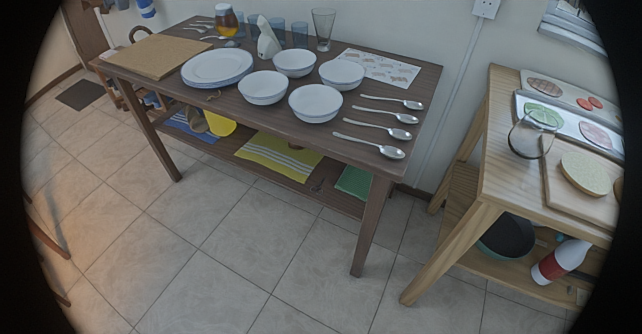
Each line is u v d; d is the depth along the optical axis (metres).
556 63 0.766
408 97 0.808
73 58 2.554
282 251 1.287
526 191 0.488
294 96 0.736
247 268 1.226
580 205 0.442
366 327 1.055
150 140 1.311
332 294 1.150
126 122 1.980
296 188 1.034
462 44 0.885
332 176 1.077
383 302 1.125
